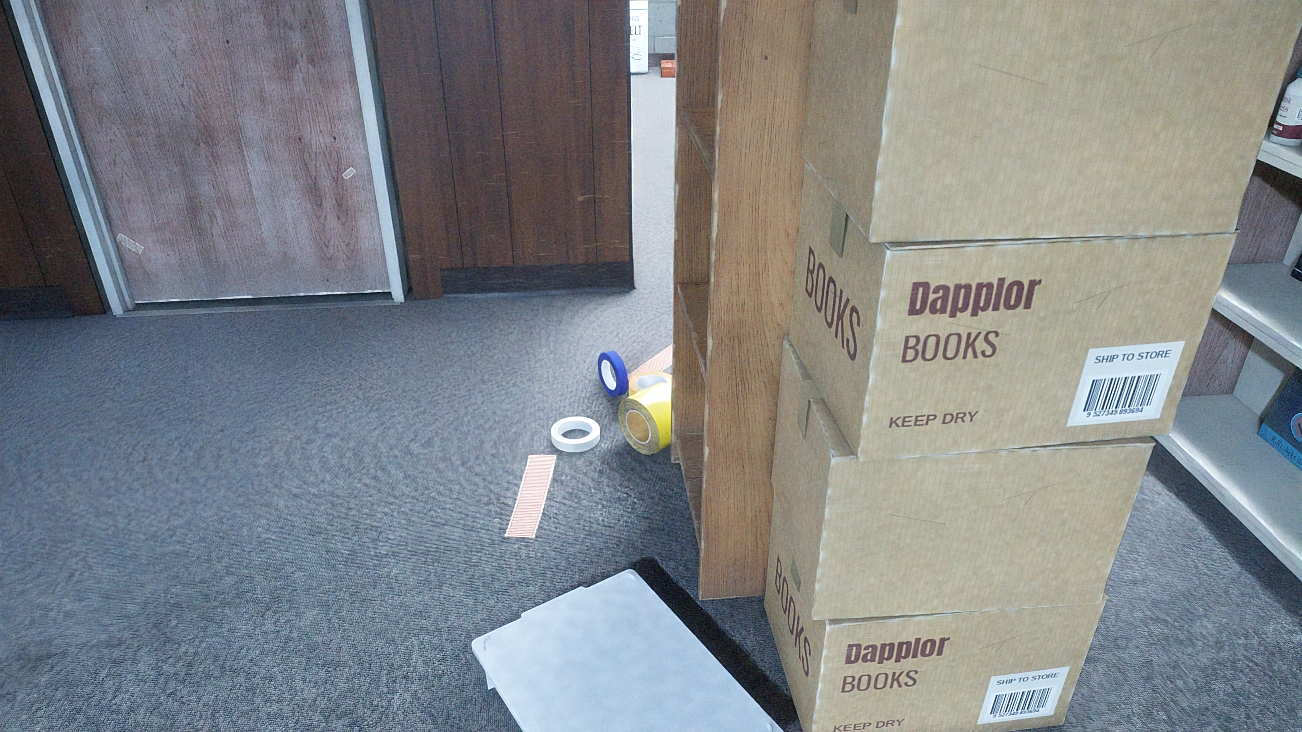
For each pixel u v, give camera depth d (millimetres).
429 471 1977
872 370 1010
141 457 2015
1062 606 1262
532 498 1894
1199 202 951
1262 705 1433
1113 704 1437
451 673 1489
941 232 939
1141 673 1492
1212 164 929
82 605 1615
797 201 1263
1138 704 1436
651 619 1490
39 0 2249
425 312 2660
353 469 1982
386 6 2305
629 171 2603
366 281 2740
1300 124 1607
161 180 2516
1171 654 1527
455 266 2690
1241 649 1536
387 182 2548
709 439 1456
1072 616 1275
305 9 2335
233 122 2459
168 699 1437
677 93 1593
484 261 2692
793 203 1264
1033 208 936
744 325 1356
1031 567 1203
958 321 991
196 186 2536
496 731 1391
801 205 1228
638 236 3194
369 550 1751
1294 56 1682
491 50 2389
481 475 1965
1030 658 1308
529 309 2680
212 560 1723
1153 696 1450
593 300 2736
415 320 2614
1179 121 900
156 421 2144
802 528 1267
